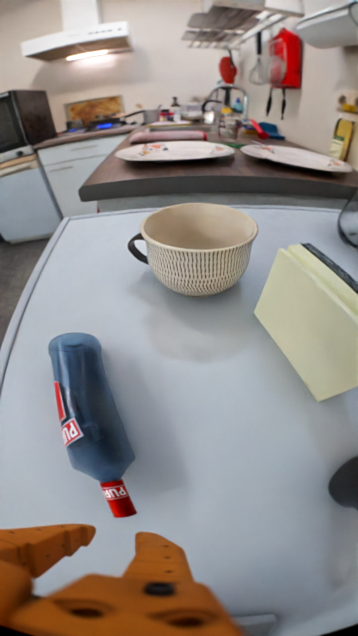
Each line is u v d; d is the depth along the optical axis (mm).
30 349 204
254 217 342
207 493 121
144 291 246
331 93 355
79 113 1284
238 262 184
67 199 1526
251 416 159
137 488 125
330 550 69
